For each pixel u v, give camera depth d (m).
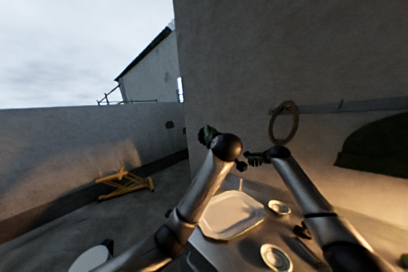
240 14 0.571
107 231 1.559
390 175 0.393
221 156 0.262
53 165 1.718
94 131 1.962
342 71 0.428
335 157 0.512
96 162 2.072
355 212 0.518
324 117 0.495
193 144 1.121
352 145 0.431
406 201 0.427
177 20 0.809
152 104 2.551
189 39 0.795
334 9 0.399
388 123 0.367
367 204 0.493
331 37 0.421
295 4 0.451
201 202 0.288
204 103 0.882
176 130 3.157
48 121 1.599
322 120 0.502
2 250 1.468
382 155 0.396
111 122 2.101
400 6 0.330
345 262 0.231
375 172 0.412
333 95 0.460
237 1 0.563
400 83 0.365
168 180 2.583
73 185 1.921
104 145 2.101
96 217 1.808
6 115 1.372
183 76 0.934
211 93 0.816
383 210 0.470
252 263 0.450
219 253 0.493
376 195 0.469
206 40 0.721
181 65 0.912
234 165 0.882
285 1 0.465
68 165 1.829
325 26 0.422
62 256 1.322
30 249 1.440
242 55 0.620
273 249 0.476
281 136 0.621
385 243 0.464
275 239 0.520
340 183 0.528
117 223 1.661
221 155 0.260
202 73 0.812
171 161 3.265
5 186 1.470
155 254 0.277
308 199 0.321
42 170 1.654
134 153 2.504
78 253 1.334
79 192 1.995
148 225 1.577
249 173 0.819
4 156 1.420
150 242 0.300
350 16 0.384
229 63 0.676
